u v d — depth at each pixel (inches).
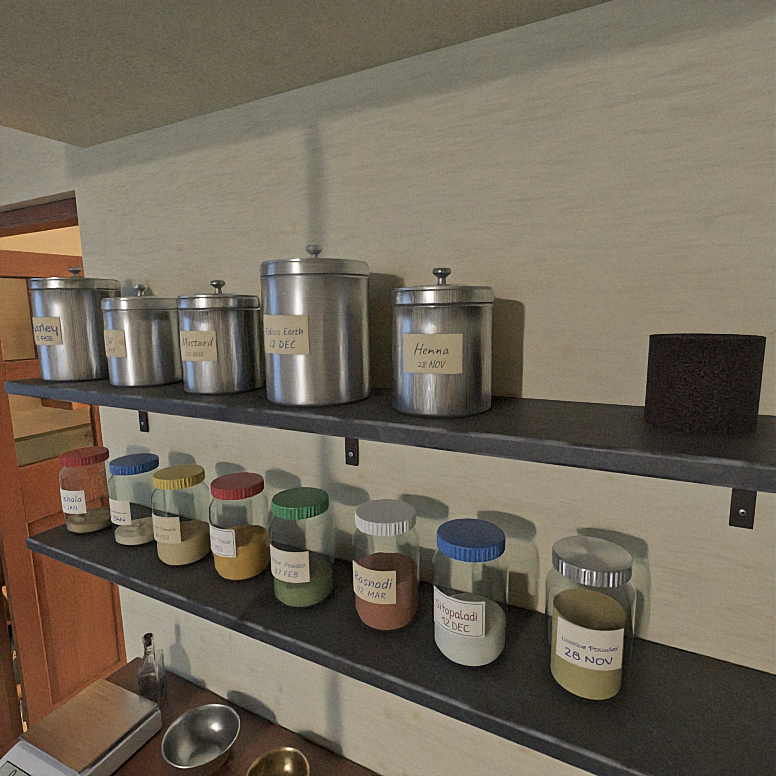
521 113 25.15
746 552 23.32
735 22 20.70
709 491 23.67
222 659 43.11
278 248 33.67
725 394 18.44
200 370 29.00
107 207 41.47
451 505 30.32
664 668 23.87
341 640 26.25
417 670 23.99
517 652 25.13
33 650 78.16
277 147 32.50
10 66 27.77
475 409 22.55
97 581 86.97
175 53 26.65
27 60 27.14
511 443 19.06
